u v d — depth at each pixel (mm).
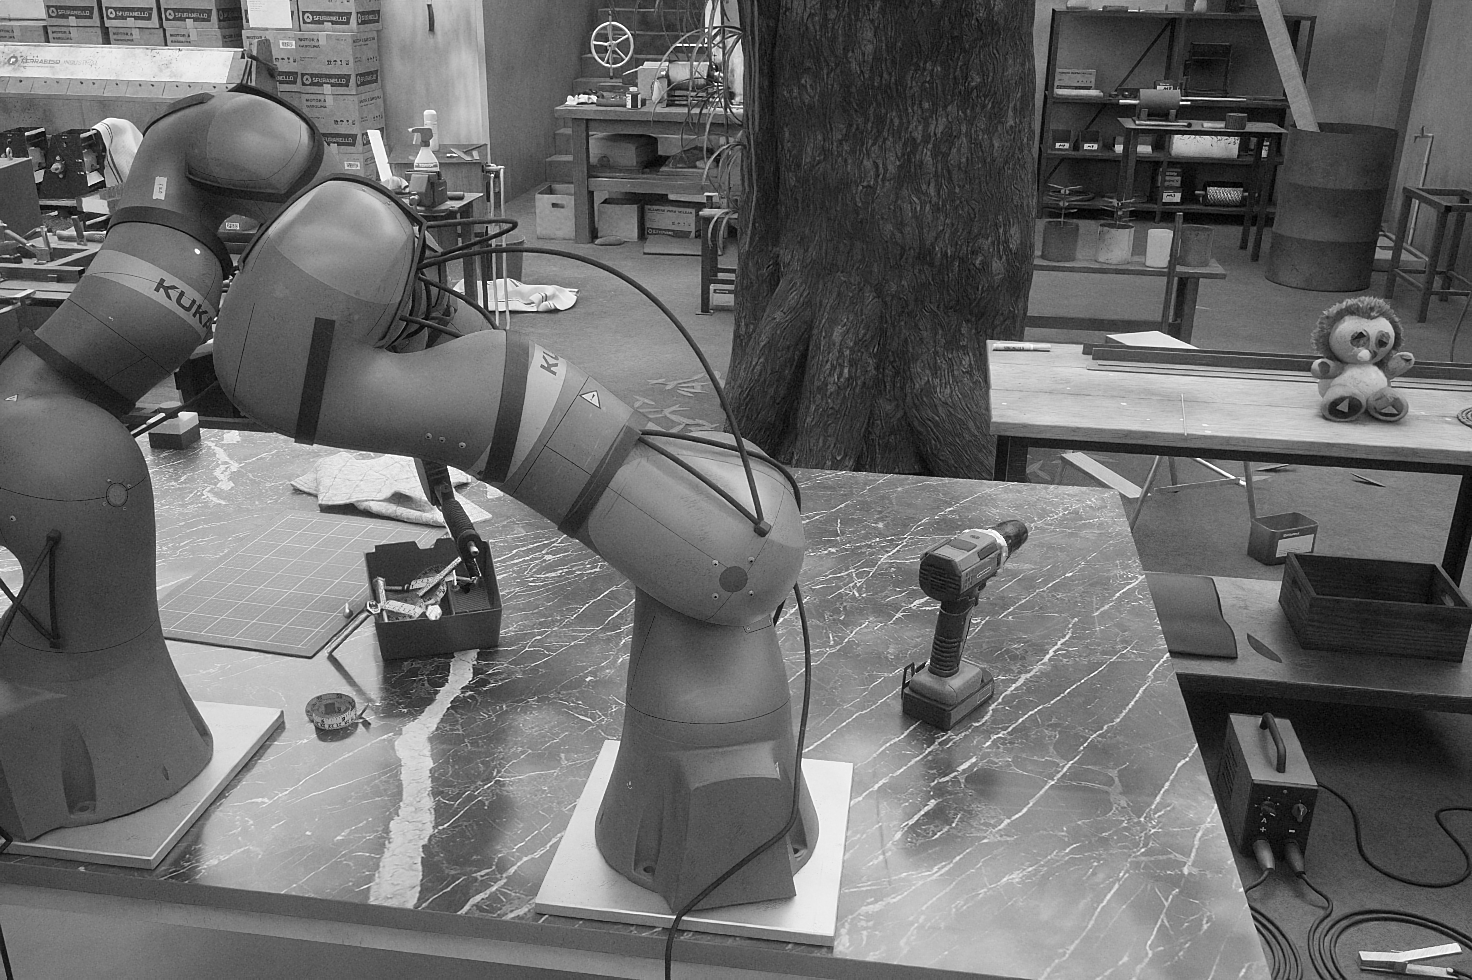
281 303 1103
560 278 7711
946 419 4689
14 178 4631
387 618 1891
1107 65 9652
